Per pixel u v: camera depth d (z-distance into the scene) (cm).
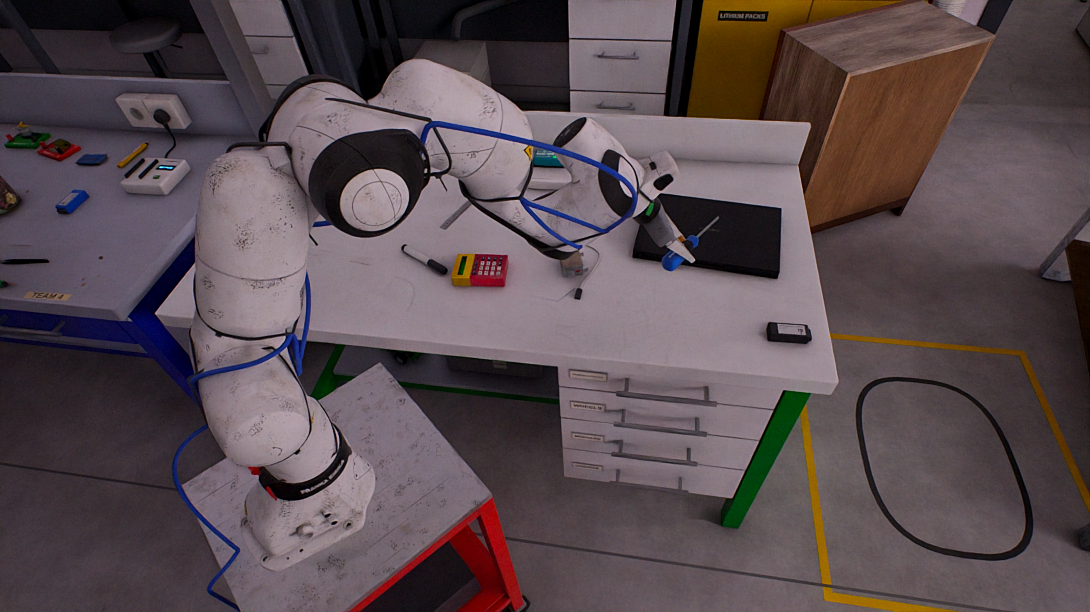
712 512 171.8
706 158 150.0
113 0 315.5
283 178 57.3
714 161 150.0
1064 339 206.5
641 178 92.6
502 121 64.5
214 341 69.5
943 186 264.9
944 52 191.8
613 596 158.0
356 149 53.1
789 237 130.1
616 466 149.5
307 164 55.2
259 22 246.8
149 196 151.6
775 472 179.0
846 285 228.1
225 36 140.5
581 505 175.1
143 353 198.8
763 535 166.8
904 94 199.4
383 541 93.4
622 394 116.4
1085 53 337.5
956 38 194.6
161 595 163.7
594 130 86.3
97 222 145.5
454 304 121.5
